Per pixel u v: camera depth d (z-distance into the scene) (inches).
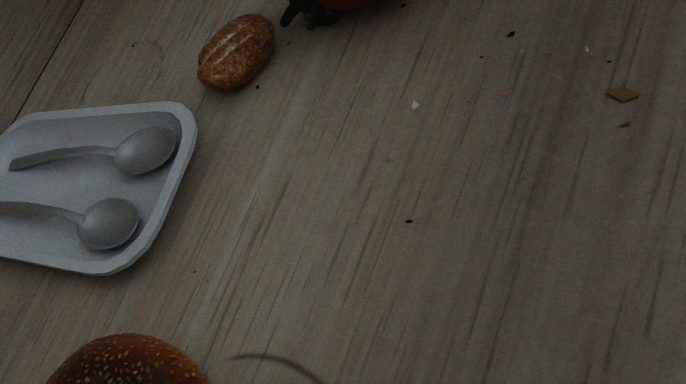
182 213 12.08
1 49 17.93
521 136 8.67
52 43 18.95
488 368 7.50
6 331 13.67
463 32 10.13
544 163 8.29
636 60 8.21
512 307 7.67
